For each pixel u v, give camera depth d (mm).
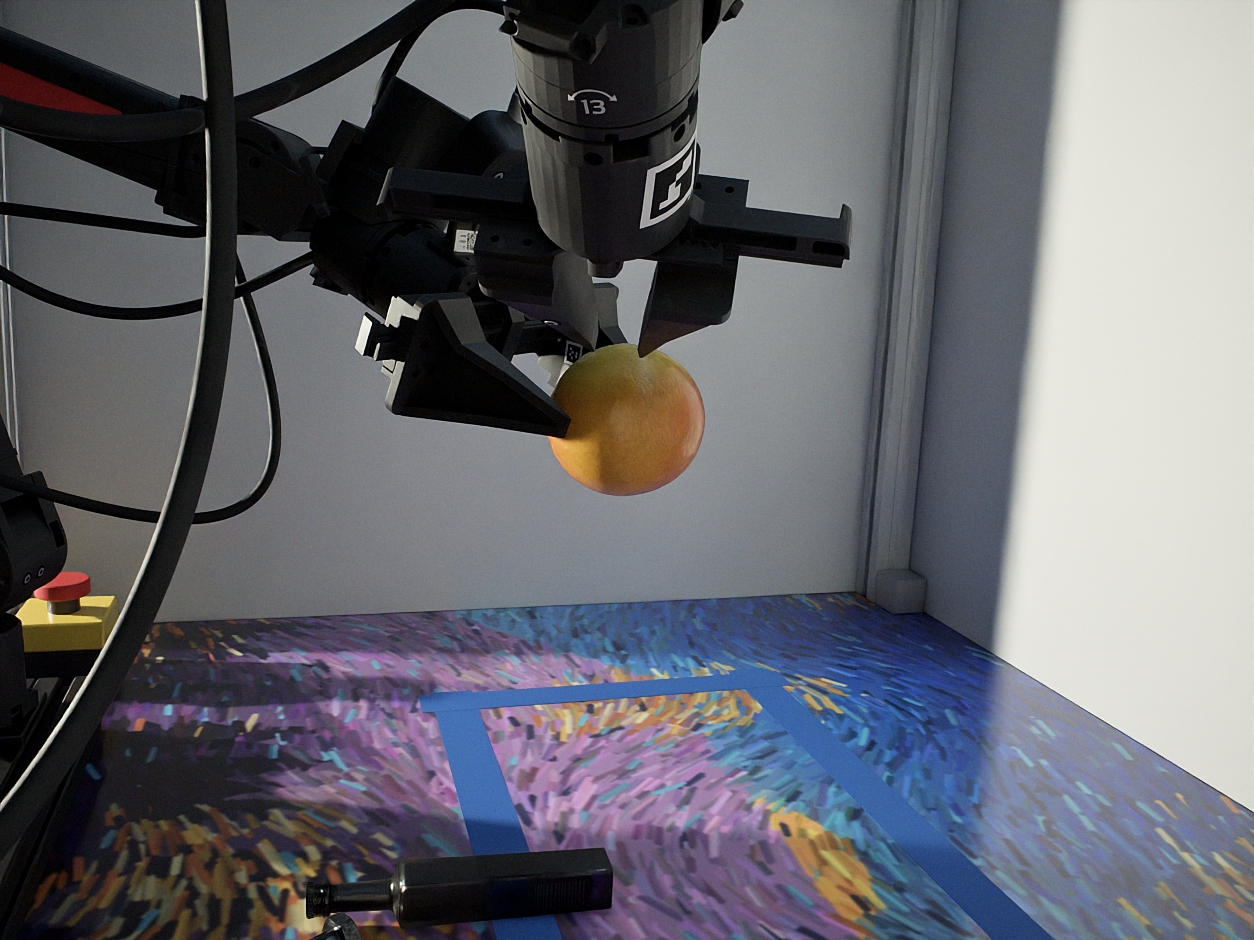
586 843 652
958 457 1059
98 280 912
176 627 973
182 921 553
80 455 935
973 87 1024
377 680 880
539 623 1034
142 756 728
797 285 1093
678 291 405
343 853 627
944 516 1084
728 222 394
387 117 572
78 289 909
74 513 943
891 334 1100
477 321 514
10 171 877
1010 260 975
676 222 381
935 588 1101
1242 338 727
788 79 1049
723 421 1099
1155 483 808
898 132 1079
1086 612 883
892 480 1122
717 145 1042
